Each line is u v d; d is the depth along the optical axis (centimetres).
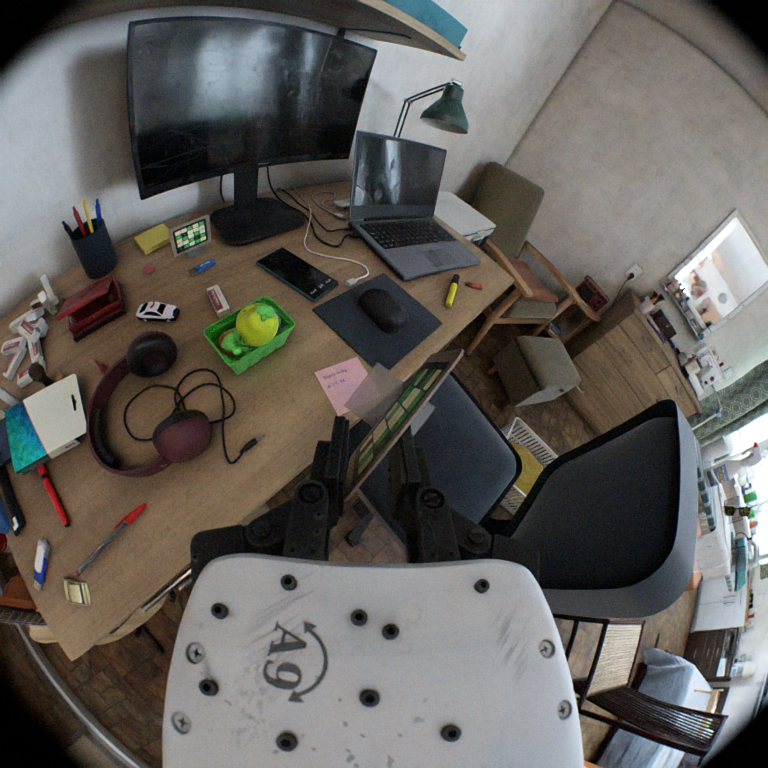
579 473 46.9
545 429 156.5
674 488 22.3
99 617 11.8
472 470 66.4
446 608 5.0
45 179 13.4
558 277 149.7
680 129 54.7
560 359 134.1
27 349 19.6
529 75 72.8
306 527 7.5
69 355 24.0
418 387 14.1
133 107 14.0
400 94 57.8
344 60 29.8
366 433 62.3
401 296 53.6
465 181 136.5
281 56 22.6
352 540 87.1
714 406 99.3
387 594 5.3
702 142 48.6
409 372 45.1
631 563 19.2
